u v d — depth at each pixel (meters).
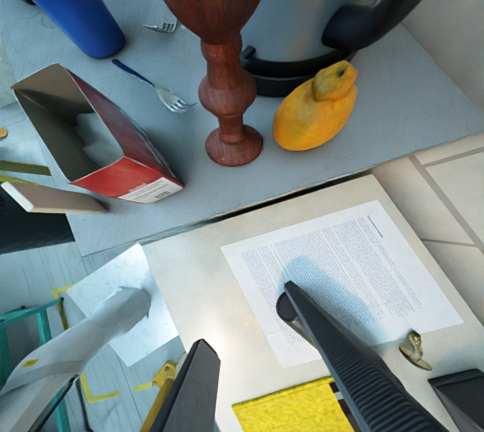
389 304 0.257
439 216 0.236
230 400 0.264
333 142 0.157
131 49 0.194
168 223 0.164
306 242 0.280
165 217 0.165
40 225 0.641
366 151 0.153
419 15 0.162
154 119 0.180
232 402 0.264
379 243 0.269
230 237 0.295
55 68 0.102
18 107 1.343
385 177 0.283
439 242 0.255
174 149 0.173
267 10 0.108
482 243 0.207
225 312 0.281
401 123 0.153
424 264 0.260
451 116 0.149
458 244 0.232
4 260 1.189
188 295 0.290
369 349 0.211
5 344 0.993
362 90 0.161
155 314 0.454
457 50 0.152
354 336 0.217
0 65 1.112
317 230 0.281
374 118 0.156
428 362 0.244
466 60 0.150
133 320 0.398
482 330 0.242
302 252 0.279
